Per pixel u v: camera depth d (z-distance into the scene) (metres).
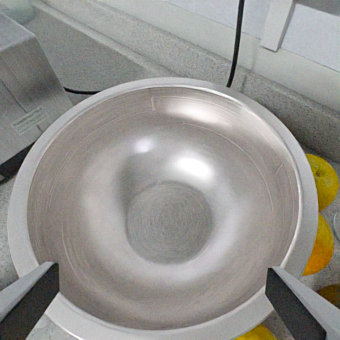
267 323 0.251
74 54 0.529
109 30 0.540
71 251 0.242
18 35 0.266
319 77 0.305
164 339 0.143
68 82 0.476
